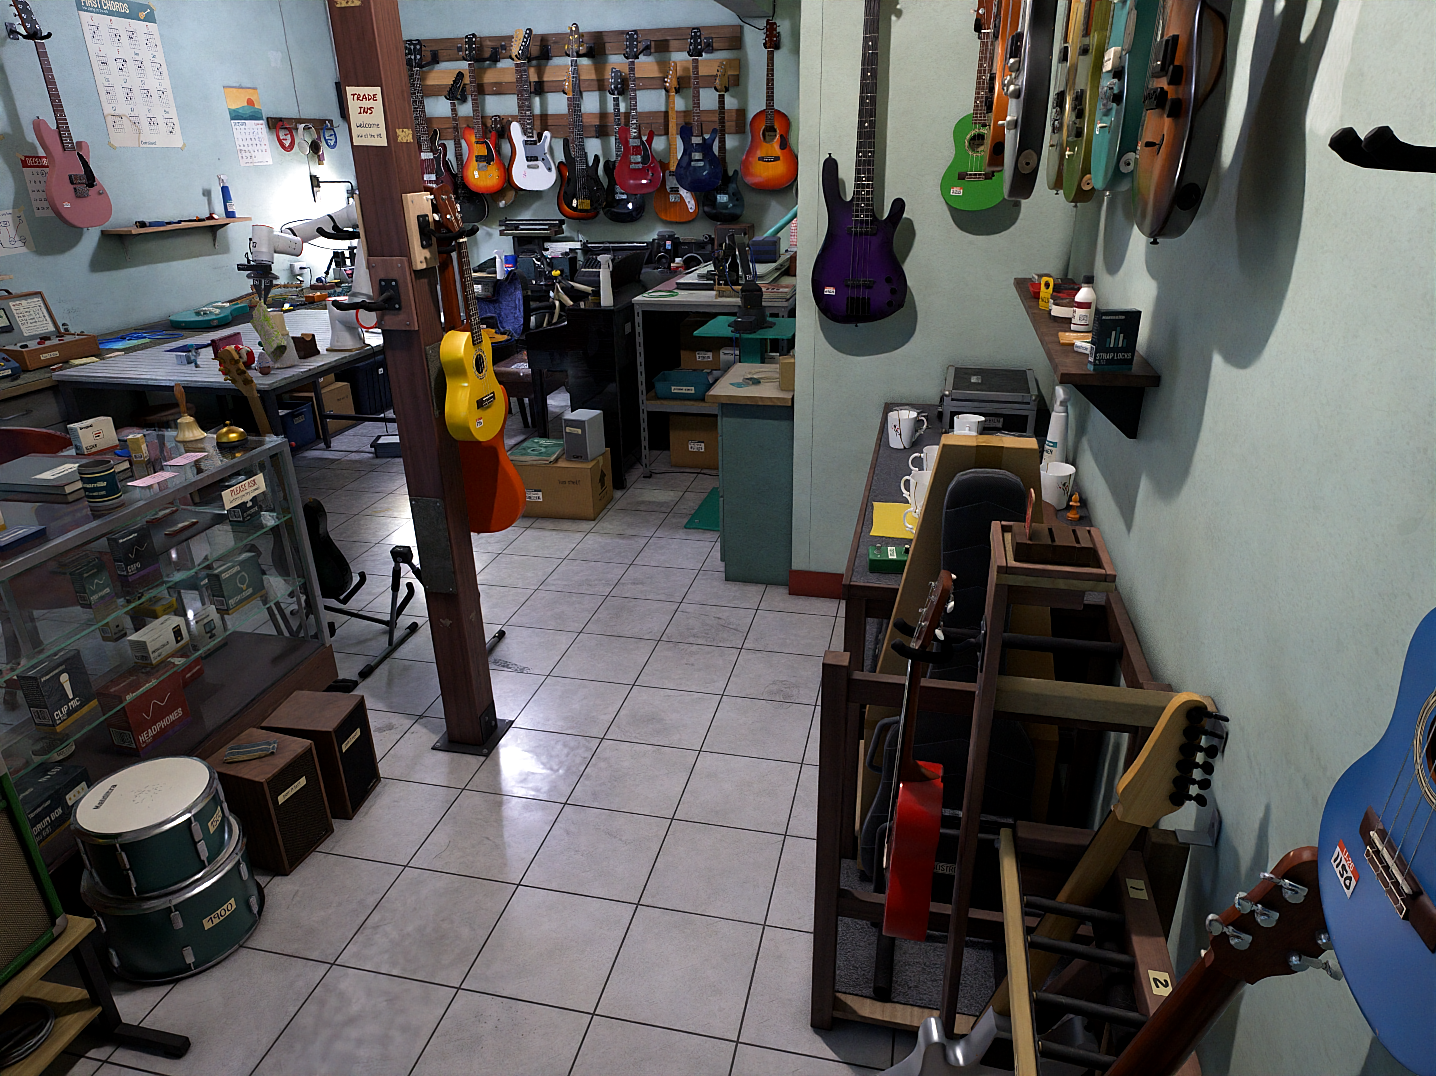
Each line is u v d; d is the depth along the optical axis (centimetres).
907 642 185.8
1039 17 132.2
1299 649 98.6
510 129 646.0
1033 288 258.0
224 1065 179.7
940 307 307.8
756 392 339.5
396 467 517.4
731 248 416.2
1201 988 85.4
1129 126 149.7
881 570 194.9
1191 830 122.2
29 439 257.2
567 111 652.3
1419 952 53.3
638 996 192.7
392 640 324.4
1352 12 97.4
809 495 345.1
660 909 214.5
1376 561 83.6
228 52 543.3
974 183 280.8
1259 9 127.4
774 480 353.1
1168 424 158.6
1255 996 103.3
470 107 666.3
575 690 301.7
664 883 222.1
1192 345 147.7
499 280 581.8
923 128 287.6
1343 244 95.4
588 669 313.7
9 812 160.3
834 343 320.4
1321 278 100.2
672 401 473.5
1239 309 126.3
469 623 260.0
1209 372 137.7
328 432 550.3
